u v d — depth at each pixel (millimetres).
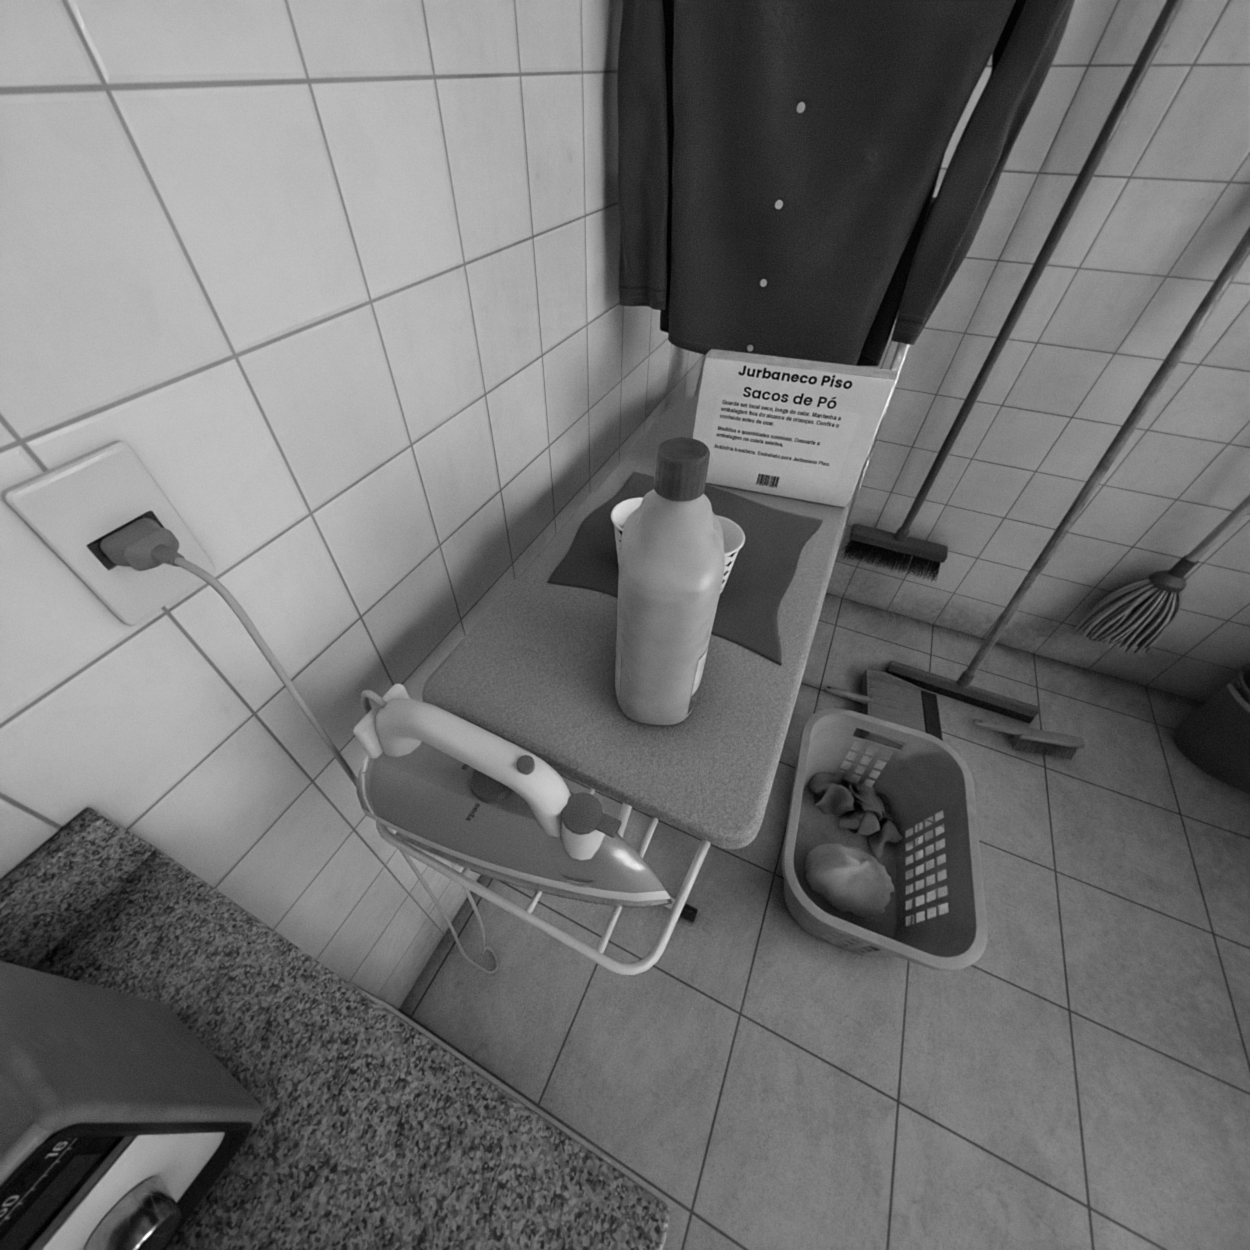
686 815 485
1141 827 1342
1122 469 1313
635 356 1122
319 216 439
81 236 317
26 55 277
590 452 1071
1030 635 1700
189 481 413
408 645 731
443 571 750
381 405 558
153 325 362
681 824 487
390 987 1023
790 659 608
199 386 399
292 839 646
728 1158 941
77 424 342
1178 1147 947
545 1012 1087
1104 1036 1055
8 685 353
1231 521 1231
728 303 833
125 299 344
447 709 567
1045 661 1714
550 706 566
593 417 1032
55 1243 241
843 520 796
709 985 1117
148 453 383
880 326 776
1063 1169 929
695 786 502
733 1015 1082
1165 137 964
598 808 400
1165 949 1158
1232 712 1352
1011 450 1390
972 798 1130
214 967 403
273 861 628
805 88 641
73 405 338
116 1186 261
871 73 604
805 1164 935
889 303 751
